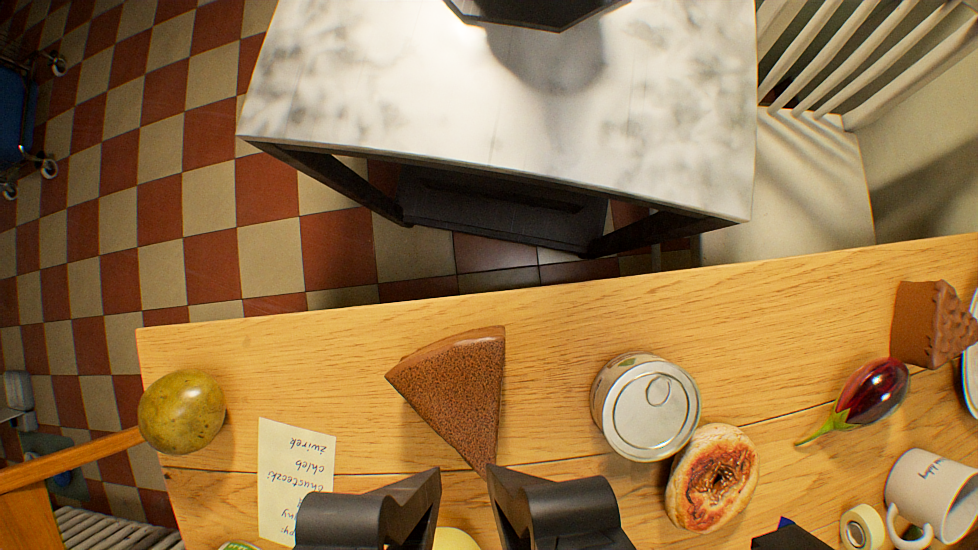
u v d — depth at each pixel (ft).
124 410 3.672
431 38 1.153
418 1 1.156
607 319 1.118
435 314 1.129
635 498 1.110
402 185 3.119
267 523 1.134
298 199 3.643
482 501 1.121
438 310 1.129
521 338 1.123
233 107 3.668
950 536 0.794
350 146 1.158
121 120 3.711
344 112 1.157
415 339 1.130
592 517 0.278
